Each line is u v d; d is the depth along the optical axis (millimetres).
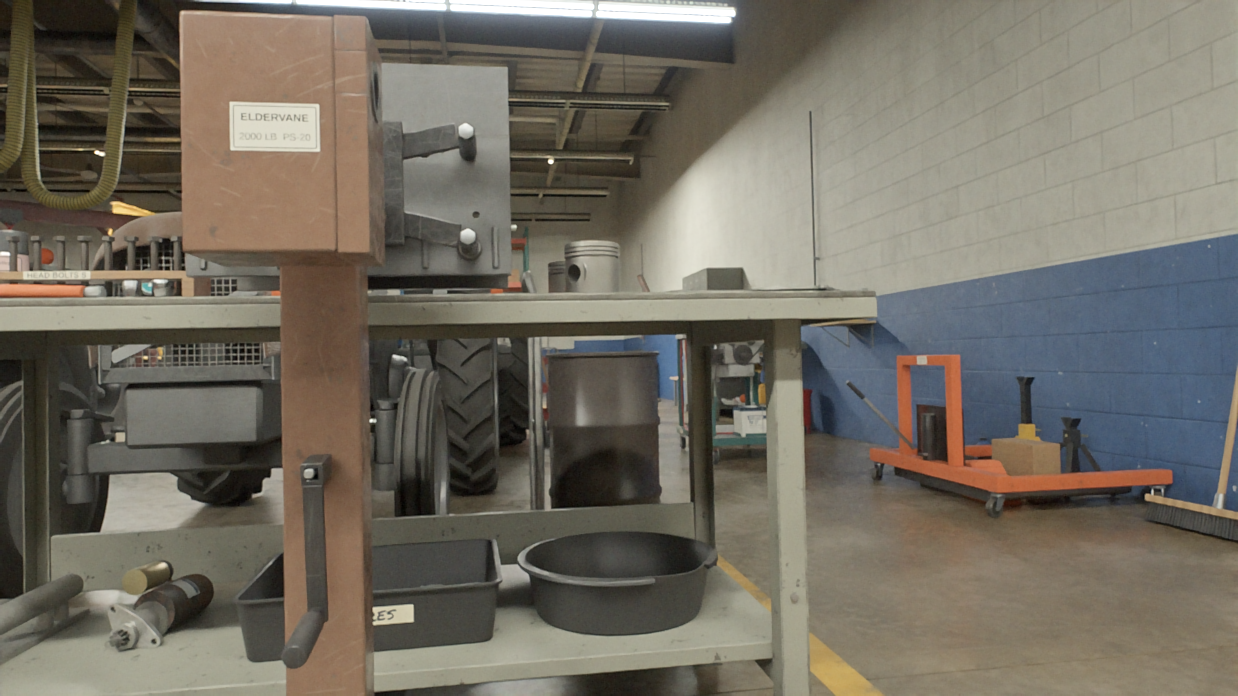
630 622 1375
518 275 17028
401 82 1162
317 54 740
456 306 1153
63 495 2471
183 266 2348
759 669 1813
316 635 805
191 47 723
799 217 7715
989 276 4798
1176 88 3472
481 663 1273
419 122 1165
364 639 908
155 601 1439
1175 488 3517
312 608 861
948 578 2505
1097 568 2580
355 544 908
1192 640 1930
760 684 1730
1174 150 3488
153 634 1378
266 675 1244
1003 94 4634
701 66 9721
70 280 1294
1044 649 1894
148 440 2200
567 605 1397
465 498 4183
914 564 2679
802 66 7568
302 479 850
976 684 1704
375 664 1279
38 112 13274
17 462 2344
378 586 1631
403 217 1044
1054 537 3018
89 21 8609
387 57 11242
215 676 1244
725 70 10004
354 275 914
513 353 6242
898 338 5885
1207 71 3321
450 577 1660
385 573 1638
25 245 1660
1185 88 3427
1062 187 4173
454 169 1159
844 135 6708
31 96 6557
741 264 9522
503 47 9228
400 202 1042
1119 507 3555
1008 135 4597
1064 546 2877
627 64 11763
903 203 5776
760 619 1454
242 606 1281
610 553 1714
